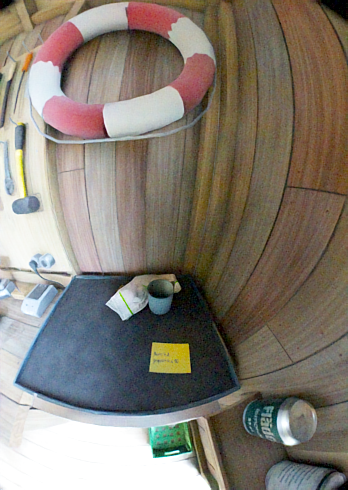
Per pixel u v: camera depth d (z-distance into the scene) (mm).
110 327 265
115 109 131
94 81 121
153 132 261
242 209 263
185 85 114
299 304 115
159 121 177
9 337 144
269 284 185
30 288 353
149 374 173
